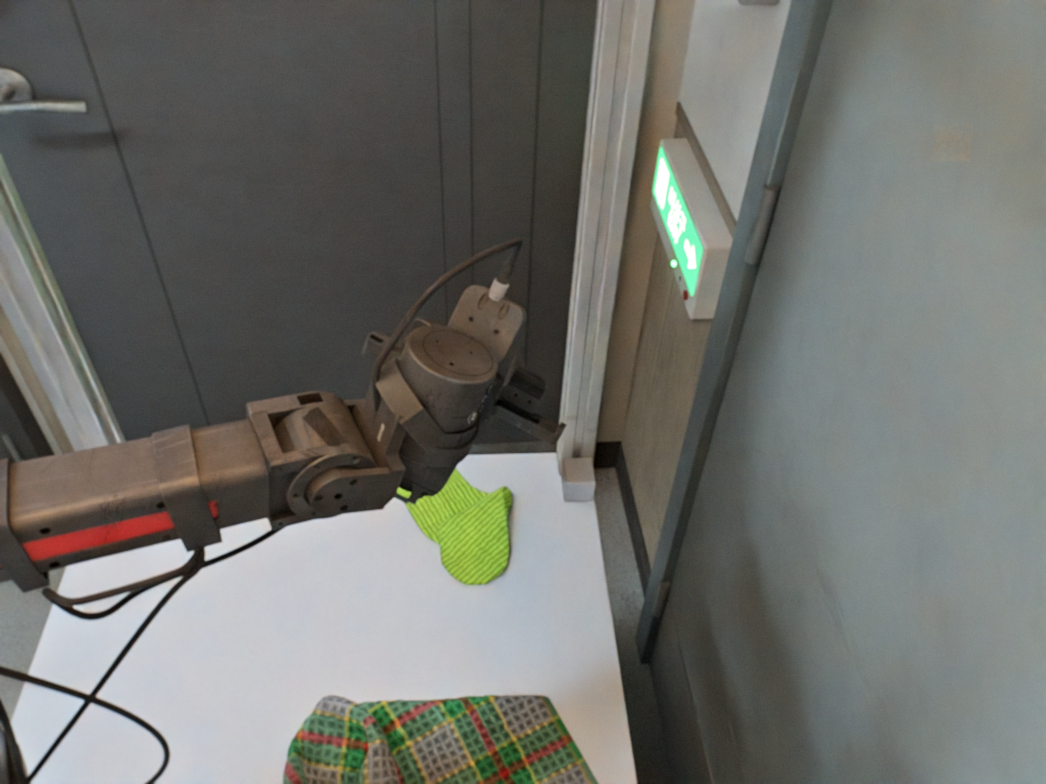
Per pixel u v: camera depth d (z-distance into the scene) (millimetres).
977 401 634
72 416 961
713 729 1326
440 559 994
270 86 1315
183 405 1765
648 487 1795
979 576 641
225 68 1289
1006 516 607
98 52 1254
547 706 870
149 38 1247
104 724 848
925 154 685
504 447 1954
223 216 1465
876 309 773
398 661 905
